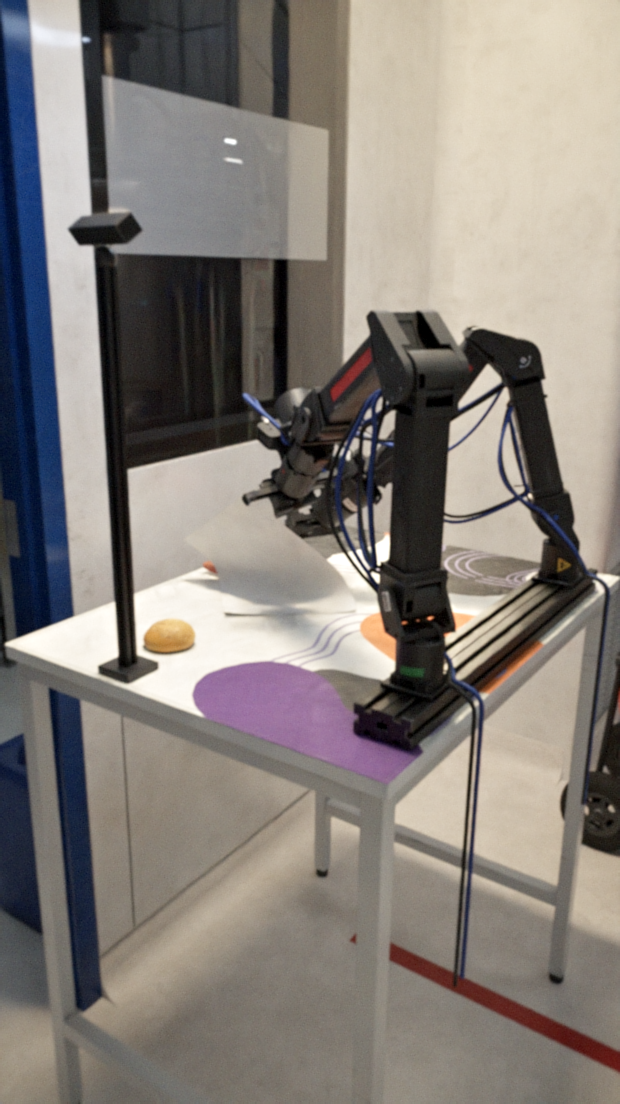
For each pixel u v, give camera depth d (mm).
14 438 1449
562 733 2591
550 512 1420
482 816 2448
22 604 1571
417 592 1052
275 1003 1813
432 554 1047
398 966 1913
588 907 2098
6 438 1483
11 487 1508
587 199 2199
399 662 1073
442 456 1013
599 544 2404
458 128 2338
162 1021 1767
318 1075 1651
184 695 1152
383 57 2064
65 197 1405
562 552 1444
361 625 1388
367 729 1048
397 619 1046
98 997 1814
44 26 1321
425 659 1056
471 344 1342
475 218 2372
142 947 1903
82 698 1246
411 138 2229
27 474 1470
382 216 2182
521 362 1346
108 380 1093
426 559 1045
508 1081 1642
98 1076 1644
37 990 1840
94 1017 1775
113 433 1110
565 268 2269
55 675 1253
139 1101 1595
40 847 1403
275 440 1344
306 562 1487
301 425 1224
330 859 2199
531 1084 1636
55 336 1437
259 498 1338
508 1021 1774
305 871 2216
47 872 1409
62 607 1548
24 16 1289
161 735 1835
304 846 2313
